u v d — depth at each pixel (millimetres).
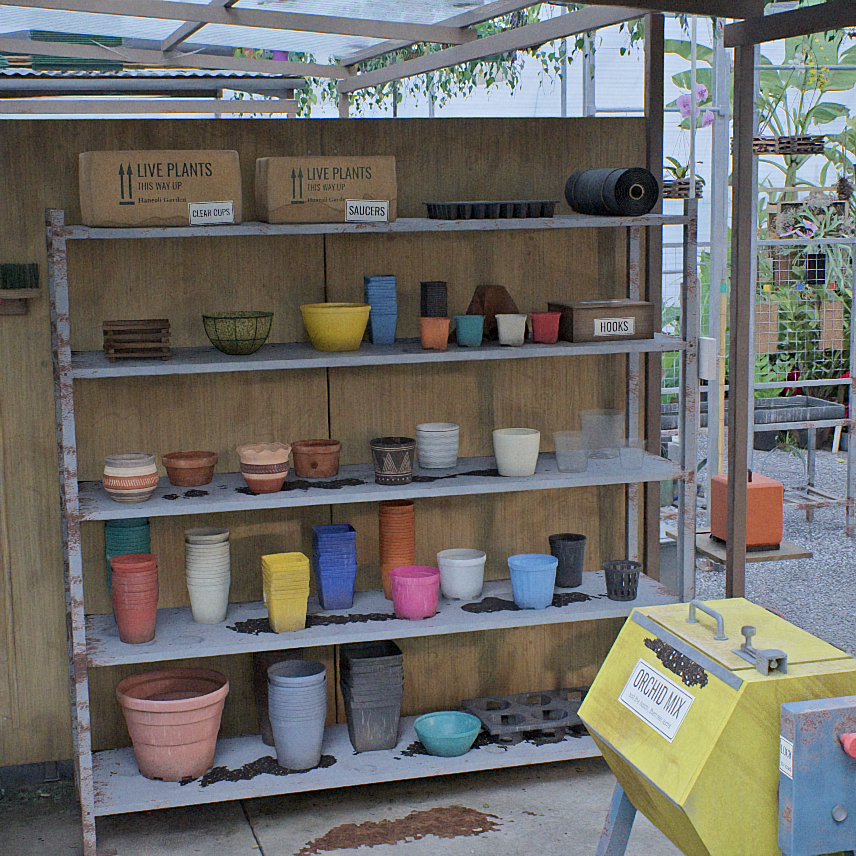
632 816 2662
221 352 4413
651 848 4271
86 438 4591
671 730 2281
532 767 4869
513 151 4814
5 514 4492
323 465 4536
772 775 2202
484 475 4550
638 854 4234
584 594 4753
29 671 4647
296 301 4700
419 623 4471
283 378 4724
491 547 4988
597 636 5137
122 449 4624
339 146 4665
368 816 4513
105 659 4195
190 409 4661
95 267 4525
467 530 4958
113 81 8798
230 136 4574
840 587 6944
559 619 4540
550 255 4896
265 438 4736
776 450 10401
